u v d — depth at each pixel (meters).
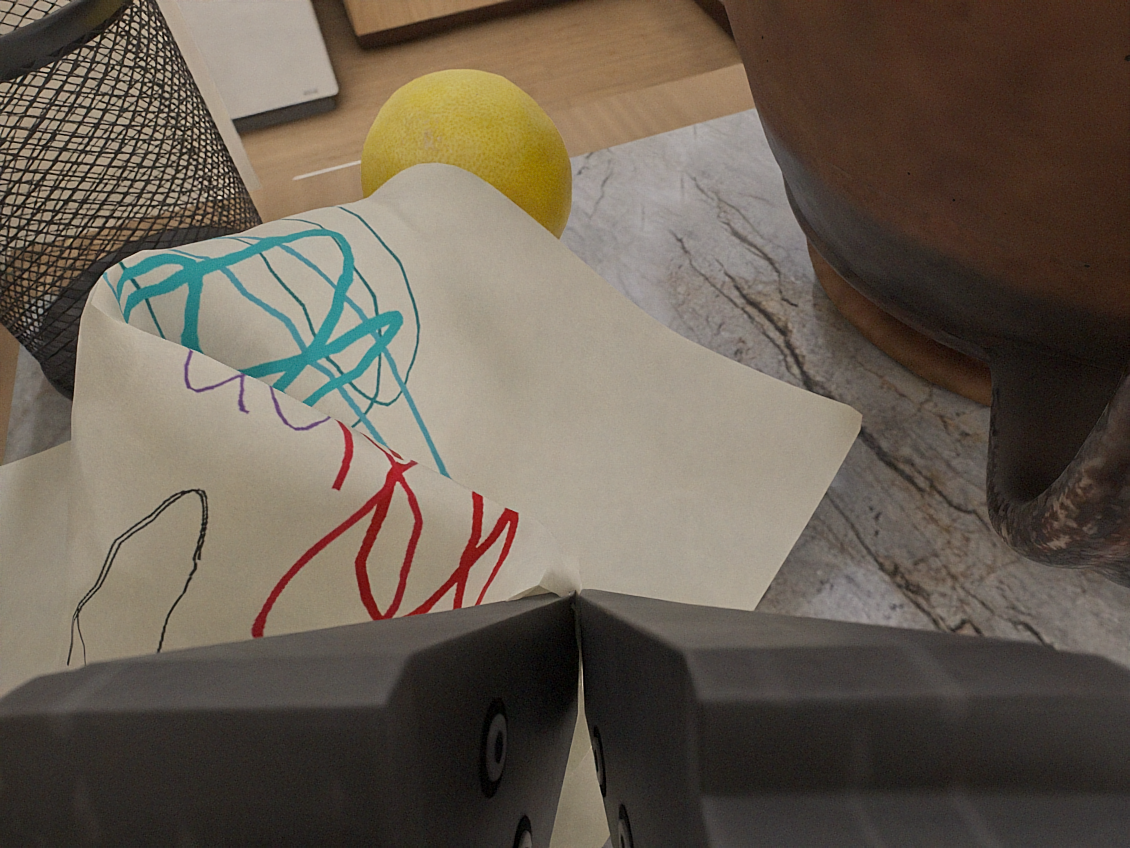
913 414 0.197
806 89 0.139
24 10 0.376
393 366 0.166
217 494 0.123
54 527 0.196
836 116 0.135
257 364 0.151
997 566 0.171
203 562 0.125
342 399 0.162
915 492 0.183
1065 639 0.160
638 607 0.081
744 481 0.177
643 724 0.064
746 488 0.176
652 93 0.301
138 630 0.127
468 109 0.190
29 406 0.225
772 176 0.261
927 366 0.196
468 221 0.184
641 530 0.175
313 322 0.152
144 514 0.123
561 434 0.188
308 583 0.132
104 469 0.124
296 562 0.130
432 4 2.136
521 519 0.142
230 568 0.127
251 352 0.149
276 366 0.152
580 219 0.255
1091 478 0.118
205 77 0.815
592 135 0.288
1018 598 0.166
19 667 0.170
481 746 0.063
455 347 0.176
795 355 0.212
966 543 0.175
